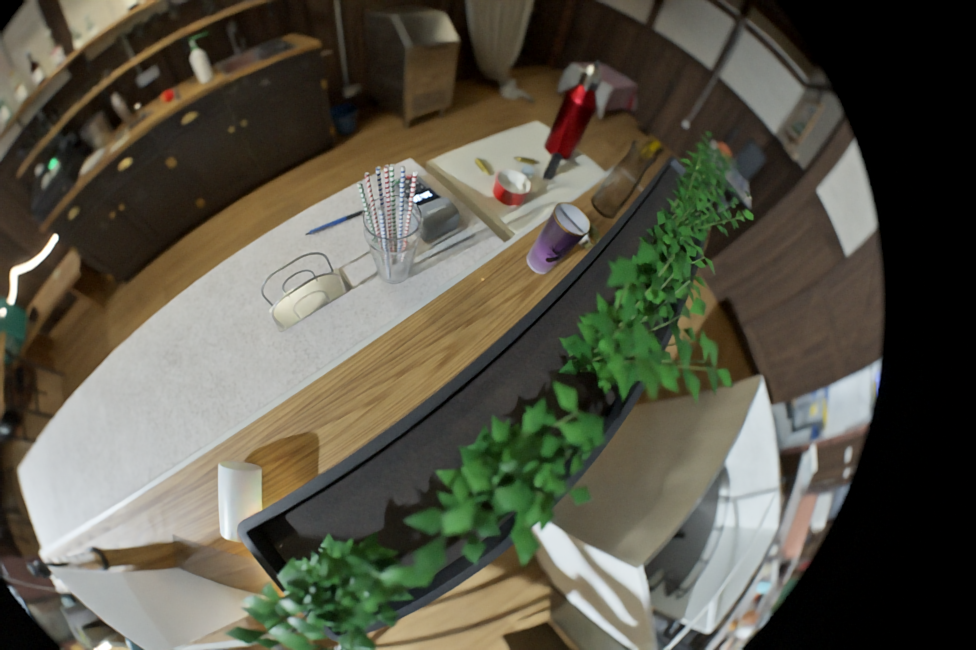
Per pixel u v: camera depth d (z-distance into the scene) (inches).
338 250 21.00
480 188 25.55
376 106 89.01
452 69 68.27
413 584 4.71
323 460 15.01
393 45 57.35
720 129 60.52
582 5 75.69
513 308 18.90
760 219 33.77
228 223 67.30
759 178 40.78
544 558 33.03
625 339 5.71
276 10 42.23
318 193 70.60
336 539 8.69
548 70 117.15
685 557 17.34
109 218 42.92
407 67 60.68
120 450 14.00
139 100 38.31
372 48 64.02
